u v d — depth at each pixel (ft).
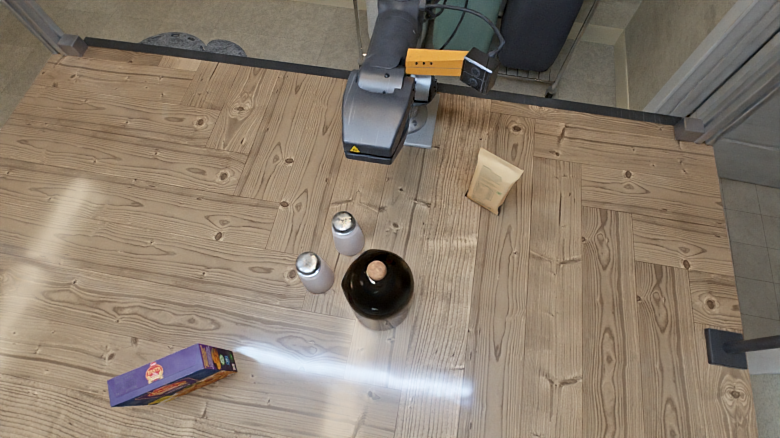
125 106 2.923
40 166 2.719
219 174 2.689
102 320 2.301
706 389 2.144
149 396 1.848
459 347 2.239
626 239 2.494
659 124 2.846
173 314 2.315
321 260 2.159
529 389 2.150
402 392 2.146
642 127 2.836
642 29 5.847
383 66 1.639
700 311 2.313
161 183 2.662
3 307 2.330
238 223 2.545
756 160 5.249
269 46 6.791
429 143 2.745
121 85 3.003
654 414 2.097
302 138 2.803
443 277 2.400
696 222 2.540
